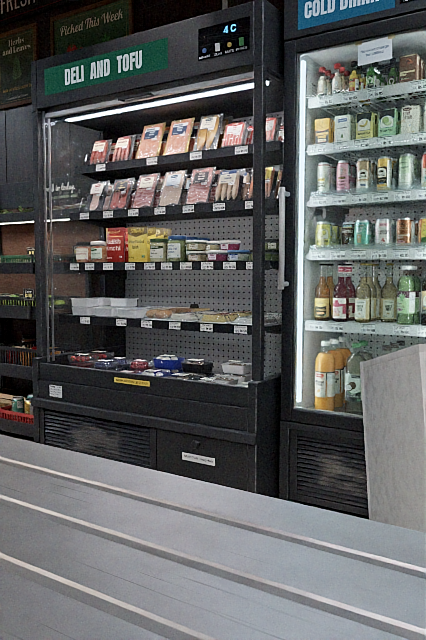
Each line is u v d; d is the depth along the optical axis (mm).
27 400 3250
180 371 2876
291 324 2339
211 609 272
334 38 2175
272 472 2431
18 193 4043
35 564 313
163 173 3147
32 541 340
